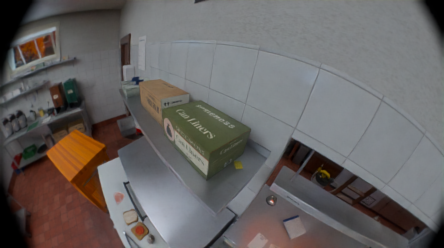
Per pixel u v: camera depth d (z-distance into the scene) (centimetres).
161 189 83.1
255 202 82.4
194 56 56.4
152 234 60.8
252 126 49.1
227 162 40.1
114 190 76.2
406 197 13.2
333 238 55.4
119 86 255.4
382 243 17.7
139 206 74.5
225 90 51.6
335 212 37.8
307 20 24.3
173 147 43.7
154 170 94.8
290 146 323.5
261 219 71.4
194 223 68.1
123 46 177.1
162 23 65.6
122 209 66.8
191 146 34.2
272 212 76.5
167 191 82.8
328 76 27.1
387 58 13.9
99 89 213.1
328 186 232.8
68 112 132.8
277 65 35.4
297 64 31.5
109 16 143.8
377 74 17.5
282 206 81.2
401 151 15.8
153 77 95.2
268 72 38.0
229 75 47.9
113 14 148.1
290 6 25.0
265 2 28.6
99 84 208.1
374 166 22.9
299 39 28.2
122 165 92.5
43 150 94.8
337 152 31.1
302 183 51.6
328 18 20.4
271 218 72.5
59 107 128.9
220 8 38.5
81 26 105.5
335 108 28.4
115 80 239.3
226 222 71.0
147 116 57.0
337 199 43.8
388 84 15.9
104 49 179.1
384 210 127.4
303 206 43.4
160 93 49.0
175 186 87.2
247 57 40.6
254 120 47.6
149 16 75.2
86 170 82.6
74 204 89.7
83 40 126.8
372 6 10.4
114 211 62.6
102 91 222.0
